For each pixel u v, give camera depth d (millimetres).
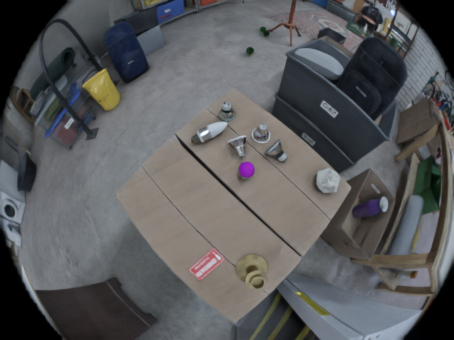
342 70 690
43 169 1124
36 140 1285
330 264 904
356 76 546
